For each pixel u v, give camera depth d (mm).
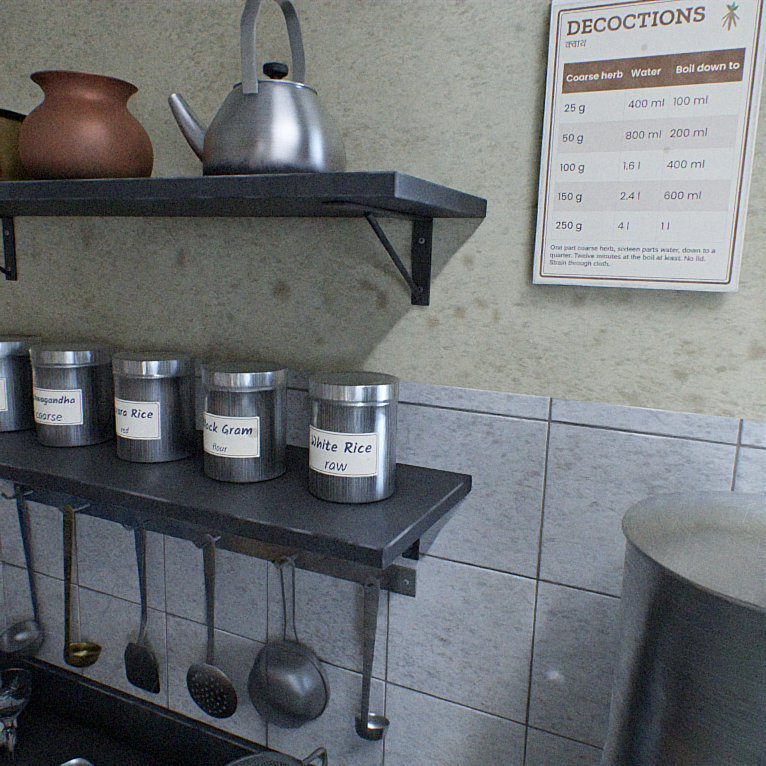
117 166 841
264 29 905
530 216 794
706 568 472
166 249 1028
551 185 757
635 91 709
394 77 839
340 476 742
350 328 915
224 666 1097
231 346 1003
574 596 835
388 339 893
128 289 1071
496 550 869
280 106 703
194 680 1078
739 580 455
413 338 878
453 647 916
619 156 724
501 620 880
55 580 1244
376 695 981
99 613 1206
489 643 892
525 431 831
